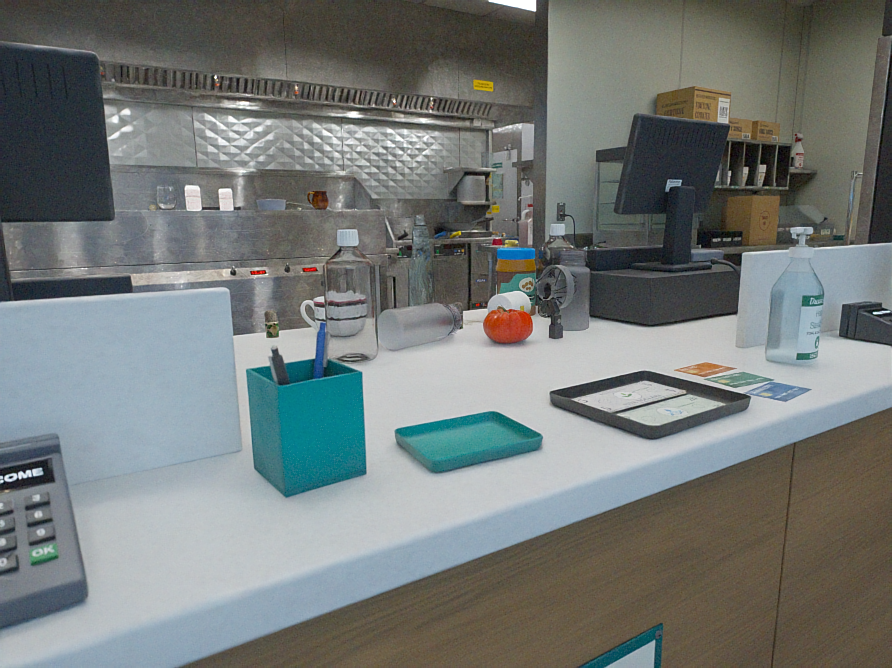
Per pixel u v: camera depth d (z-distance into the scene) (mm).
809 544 866
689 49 4301
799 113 5057
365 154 6158
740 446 677
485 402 788
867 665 1052
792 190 5178
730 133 4289
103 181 832
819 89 4904
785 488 804
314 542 452
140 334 563
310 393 523
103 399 555
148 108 5084
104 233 2676
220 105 5236
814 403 767
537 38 3718
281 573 413
